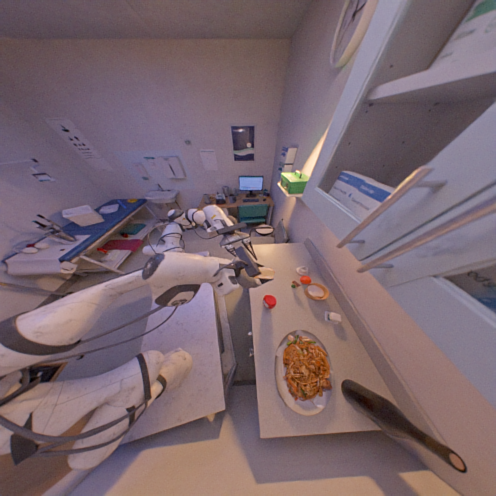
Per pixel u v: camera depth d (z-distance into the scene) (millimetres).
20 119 1400
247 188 2070
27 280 1375
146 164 1858
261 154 1816
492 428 274
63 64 1142
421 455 397
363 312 566
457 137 136
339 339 578
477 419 291
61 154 1703
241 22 911
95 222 1665
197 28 958
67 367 1115
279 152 1597
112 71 1183
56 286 1579
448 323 148
